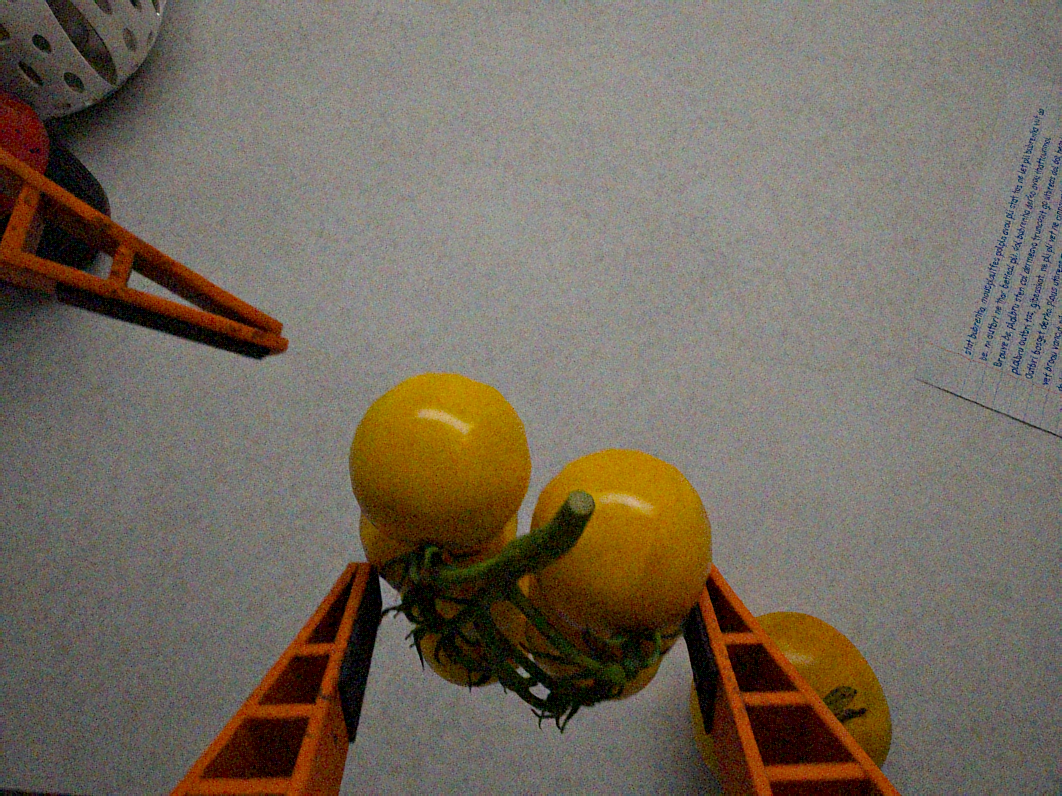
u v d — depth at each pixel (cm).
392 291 44.0
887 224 44.8
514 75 48.3
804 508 39.9
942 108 47.2
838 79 47.9
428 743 36.8
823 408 41.5
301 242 45.0
